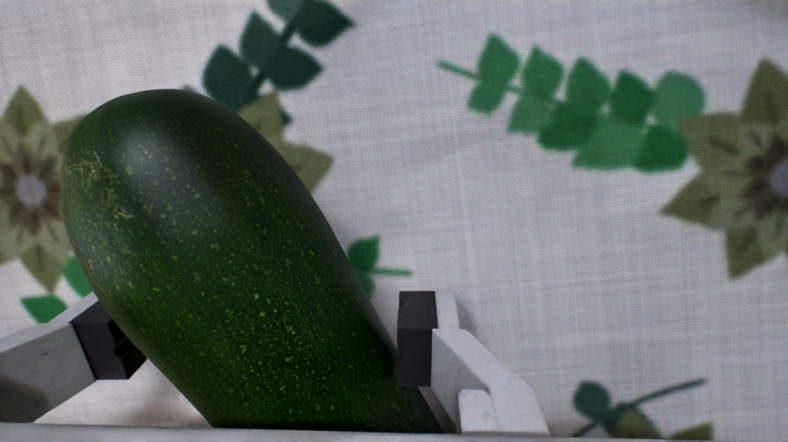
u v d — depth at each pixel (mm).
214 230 68
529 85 108
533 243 112
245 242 70
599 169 109
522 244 113
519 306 115
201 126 73
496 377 65
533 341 115
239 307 69
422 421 93
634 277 111
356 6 110
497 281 114
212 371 69
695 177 107
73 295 127
